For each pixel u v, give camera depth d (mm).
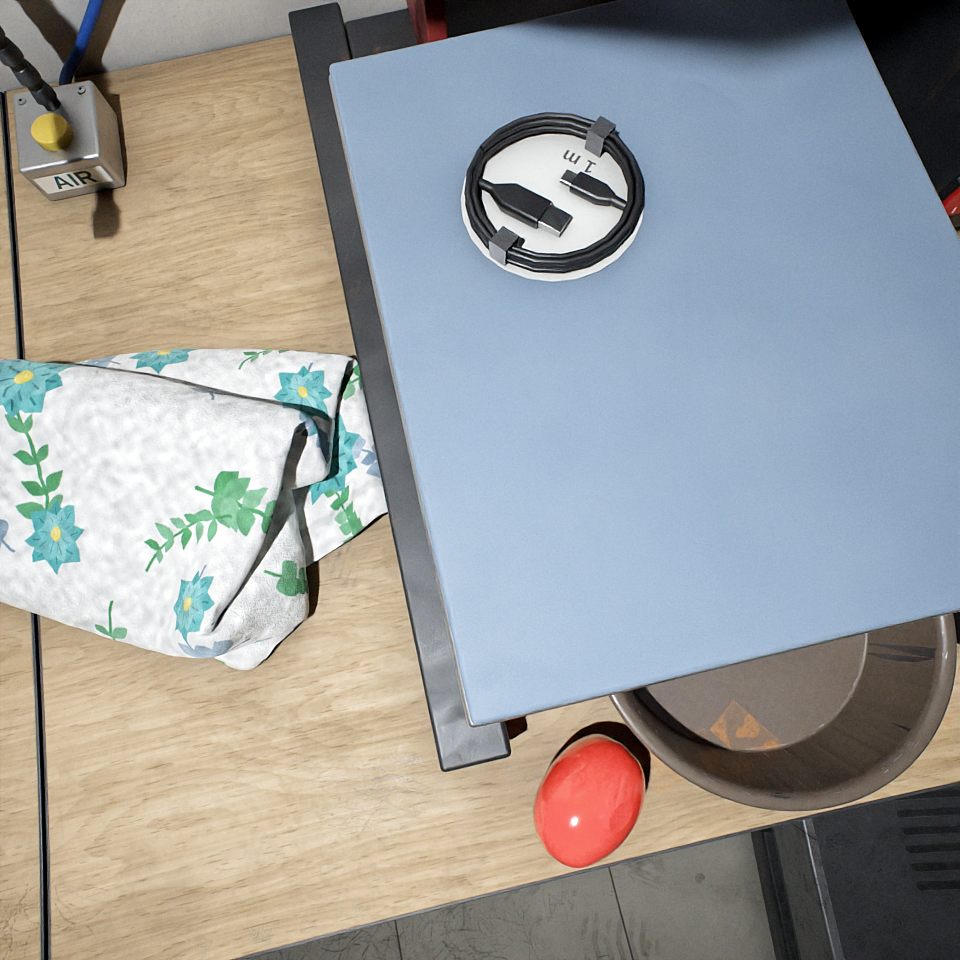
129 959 364
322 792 382
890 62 382
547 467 292
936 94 357
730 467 289
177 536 375
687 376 301
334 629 407
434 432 299
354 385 431
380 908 366
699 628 272
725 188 326
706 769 338
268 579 369
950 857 897
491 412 300
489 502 289
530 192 319
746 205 323
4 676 407
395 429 392
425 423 300
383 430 392
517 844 371
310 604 411
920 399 294
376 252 324
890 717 353
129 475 371
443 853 372
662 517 284
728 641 270
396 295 317
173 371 419
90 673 405
